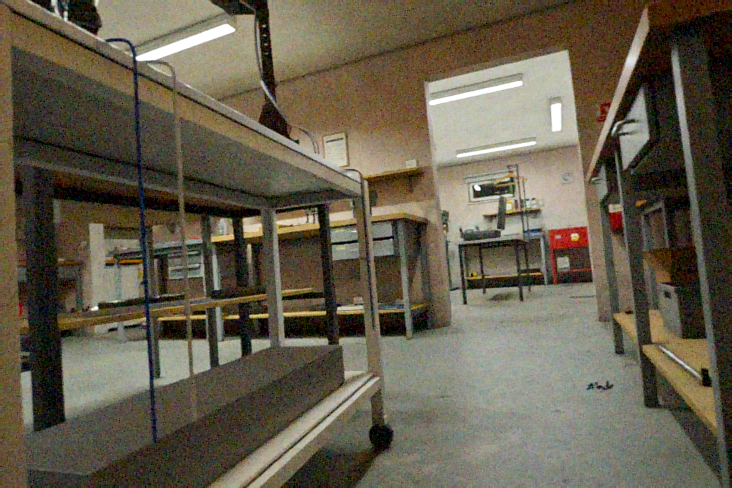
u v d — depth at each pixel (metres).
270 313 1.428
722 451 0.706
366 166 4.063
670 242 2.258
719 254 0.699
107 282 5.786
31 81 0.523
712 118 0.706
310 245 4.270
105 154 0.832
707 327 0.724
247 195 1.322
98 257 5.552
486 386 1.867
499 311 4.497
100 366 3.134
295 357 1.094
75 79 0.458
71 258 5.608
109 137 0.741
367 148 4.063
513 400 1.652
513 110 5.878
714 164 0.704
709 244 0.704
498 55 3.630
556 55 4.339
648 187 1.691
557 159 8.195
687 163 0.740
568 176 8.092
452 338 3.128
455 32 3.756
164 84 0.565
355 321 4.072
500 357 2.395
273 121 1.233
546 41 3.490
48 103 0.588
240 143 0.725
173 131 0.740
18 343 0.367
